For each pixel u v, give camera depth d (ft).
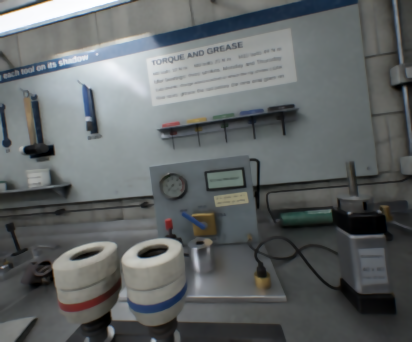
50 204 3.113
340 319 0.999
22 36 3.173
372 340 0.874
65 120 3.015
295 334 0.946
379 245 0.985
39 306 1.380
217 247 1.905
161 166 2.022
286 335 0.946
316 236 1.976
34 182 2.807
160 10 2.784
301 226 2.282
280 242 1.936
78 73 2.951
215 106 2.632
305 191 2.551
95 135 2.940
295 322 1.012
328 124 2.414
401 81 2.221
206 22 2.684
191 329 0.785
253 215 1.886
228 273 1.451
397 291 1.139
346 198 1.047
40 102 3.077
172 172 1.999
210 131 2.629
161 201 2.035
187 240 2.004
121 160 2.885
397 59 2.332
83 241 2.640
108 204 3.024
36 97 3.086
